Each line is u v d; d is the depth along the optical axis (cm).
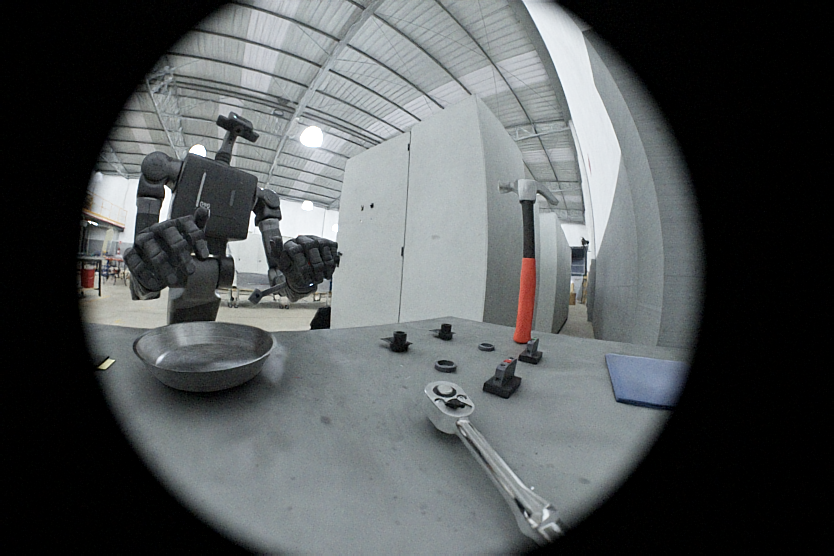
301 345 28.8
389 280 146.2
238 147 915.3
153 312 217.9
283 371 19.7
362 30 345.5
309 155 1125.6
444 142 114.6
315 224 1795.1
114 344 10.9
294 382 18.0
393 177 150.5
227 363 16.4
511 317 119.1
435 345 34.7
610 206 150.7
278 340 29.1
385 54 435.5
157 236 12.2
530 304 34.3
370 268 159.2
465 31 299.2
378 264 154.0
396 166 149.3
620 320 105.5
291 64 463.5
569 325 414.0
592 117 128.1
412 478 8.3
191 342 17.7
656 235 26.2
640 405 9.0
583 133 261.1
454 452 10.3
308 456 9.1
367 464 9.2
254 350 21.0
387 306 145.8
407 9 266.4
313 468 8.2
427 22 299.7
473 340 37.9
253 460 7.5
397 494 7.1
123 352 10.8
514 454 9.2
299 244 26.0
